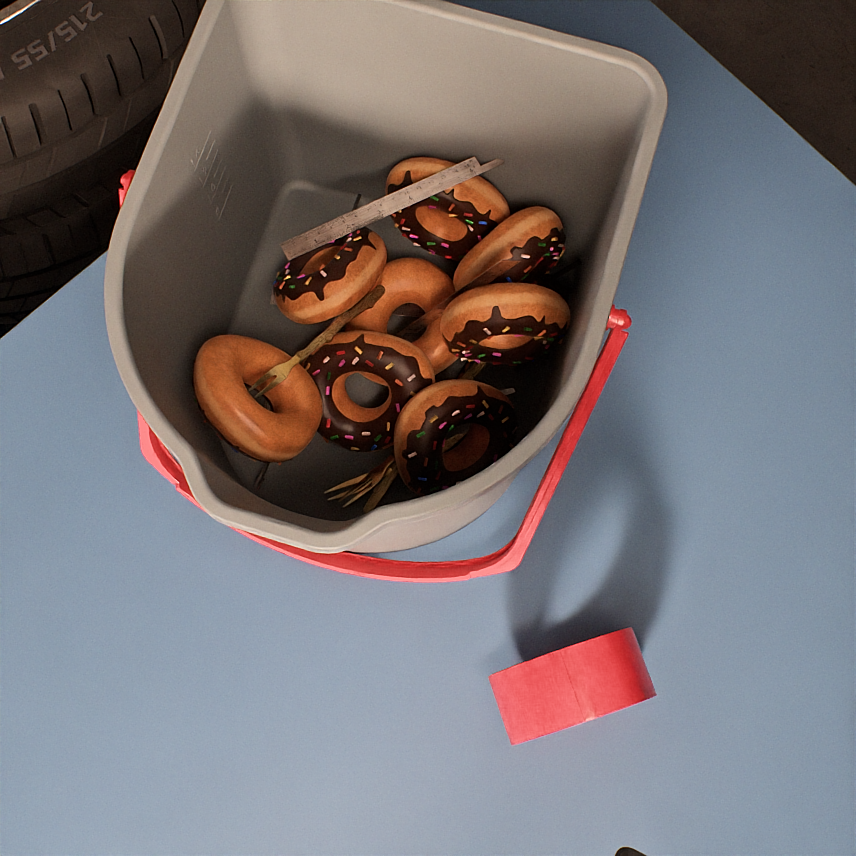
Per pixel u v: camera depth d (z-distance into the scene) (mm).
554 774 908
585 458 971
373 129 923
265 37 849
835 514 959
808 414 980
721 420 979
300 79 890
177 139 772
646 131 755
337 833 897
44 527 957
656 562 949
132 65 1073
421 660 930
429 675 927
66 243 1272
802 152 1040
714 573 947
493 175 932
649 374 989
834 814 900
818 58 2062
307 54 859
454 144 909
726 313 1002
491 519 958
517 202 957
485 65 811
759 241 1019
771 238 1019
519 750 913
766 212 1025
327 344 916
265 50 861
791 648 932
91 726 917
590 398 782
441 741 915
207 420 851
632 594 943
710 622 937
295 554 932
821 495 963
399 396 909
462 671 928
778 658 930
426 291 952
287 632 936
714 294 1006
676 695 923
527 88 821
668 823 899
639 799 903
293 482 962
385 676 927
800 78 2052
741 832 897
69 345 996
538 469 968
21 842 895
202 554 951
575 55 775
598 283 740
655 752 912
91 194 1196
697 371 989
